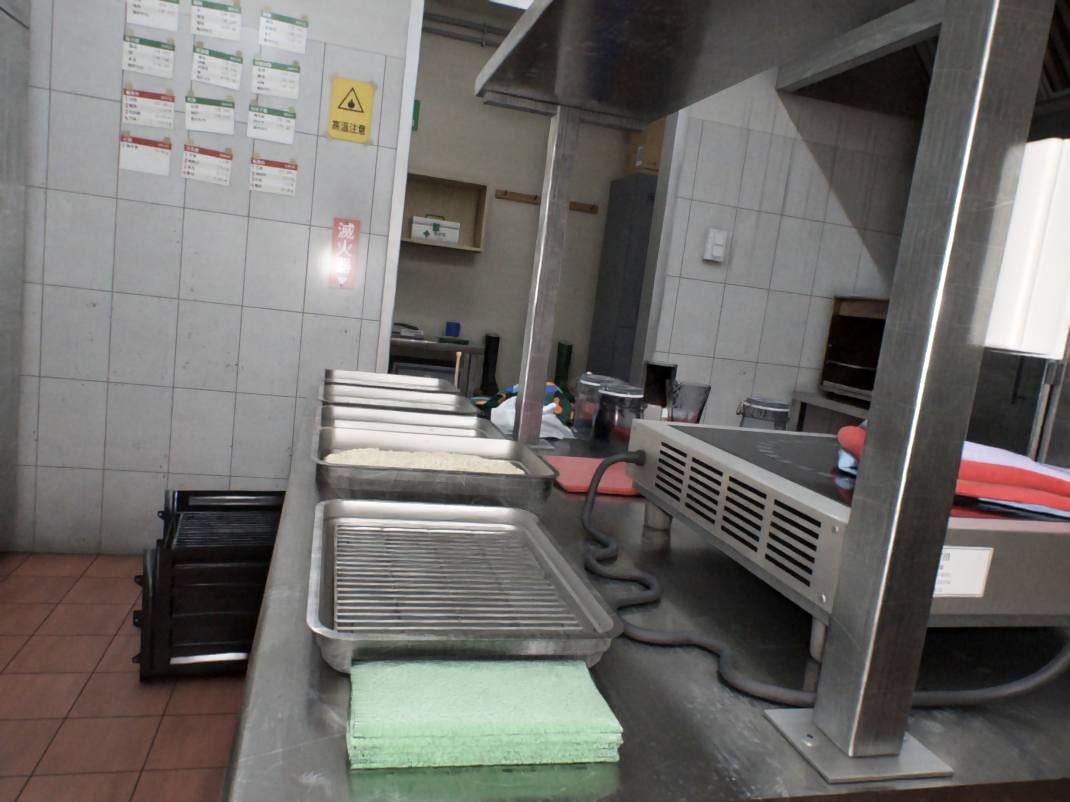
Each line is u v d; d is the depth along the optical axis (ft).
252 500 7.613
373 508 2.472
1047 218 1.358
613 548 2.571
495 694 1.475
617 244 14.334
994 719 1.770
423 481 2.668
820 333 10.353
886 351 1.498
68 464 8.229
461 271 14.519
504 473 2.739
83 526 8.369
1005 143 1.363
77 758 5.094
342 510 2.446
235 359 8.489
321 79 8.246
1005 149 1.365
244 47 8.006
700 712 1.636
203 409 8.489
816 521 1.936
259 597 6.249
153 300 8.179
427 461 2.925
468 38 13.772
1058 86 8.539
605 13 2.678
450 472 2.664
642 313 9.873
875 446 1.505
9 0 6.878
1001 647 2.209
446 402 4.865
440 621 1.787
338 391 4.681
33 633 6.612
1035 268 1.363
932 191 1.417
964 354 1.416
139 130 7.884
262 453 8.730
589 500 2.853
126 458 8.368
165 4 7.753
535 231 14.758
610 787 1.344
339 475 2.590
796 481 2.176
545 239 4.098
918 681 1.919
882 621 1.470
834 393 10.567
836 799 1.410
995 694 1.794
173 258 8.162
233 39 7.961
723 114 9.485
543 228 4.090
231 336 8.439
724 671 1.789
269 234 8.367
